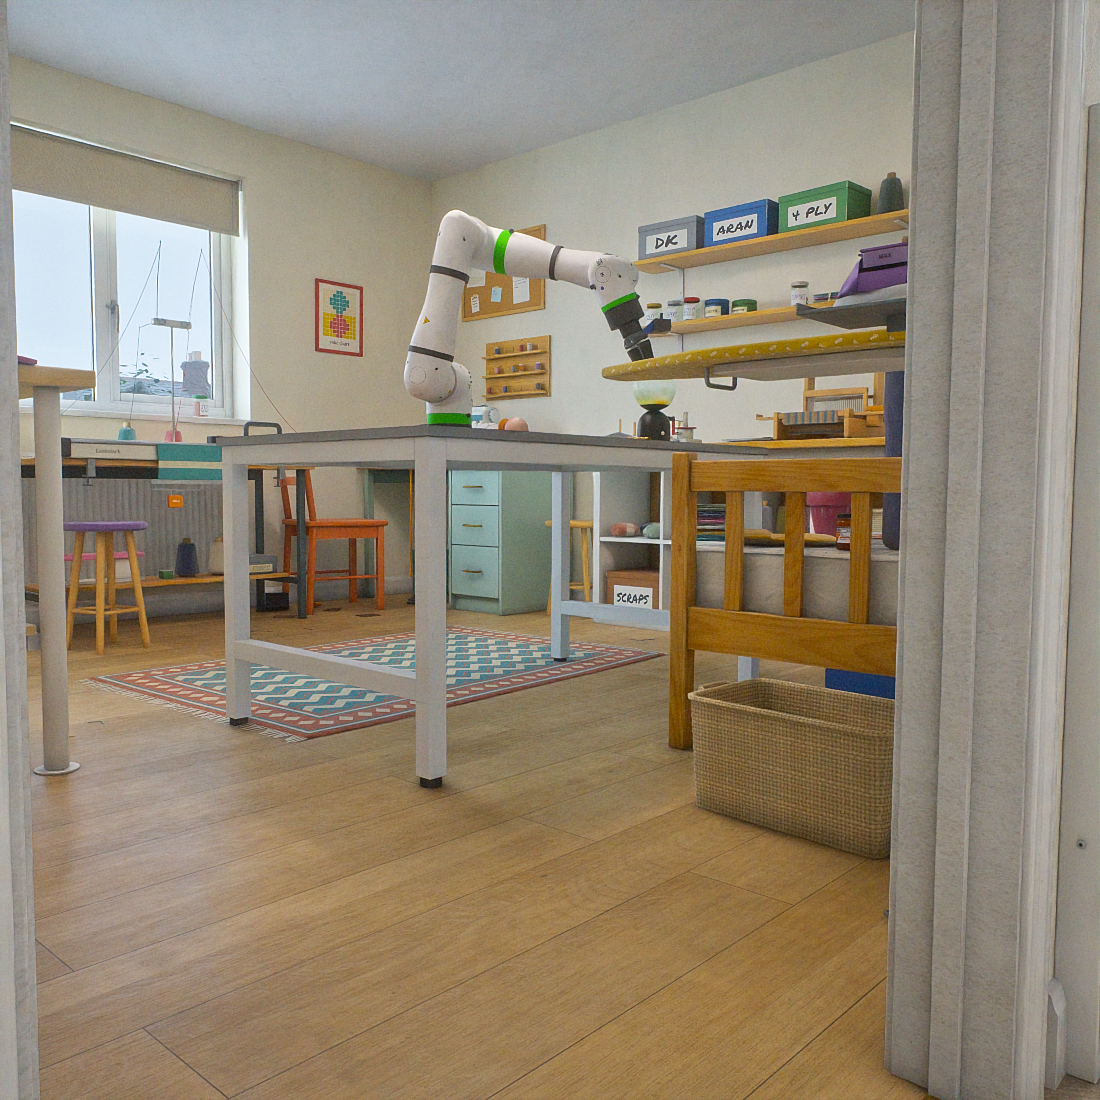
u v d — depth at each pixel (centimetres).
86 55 406.7
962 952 96.7
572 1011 115.1
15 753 26.6
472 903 144.9
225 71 421.6
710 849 167.2
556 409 514.9
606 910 142.8
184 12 369.3
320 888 150.0
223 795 194.9
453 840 170.8
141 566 449.8
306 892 148.5
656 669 333.6
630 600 439.1
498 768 214.8
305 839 170.9
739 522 219.0
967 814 95.8
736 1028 111.7
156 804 189.2
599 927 137.2
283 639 394.7
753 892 149.4
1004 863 94.3
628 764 218.4
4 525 26.1
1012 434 92.1
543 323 518.4
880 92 390.3
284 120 477.6
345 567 542.1
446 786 201.6
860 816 163.8
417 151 520.6
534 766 216.5
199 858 161.9
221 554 445.4
